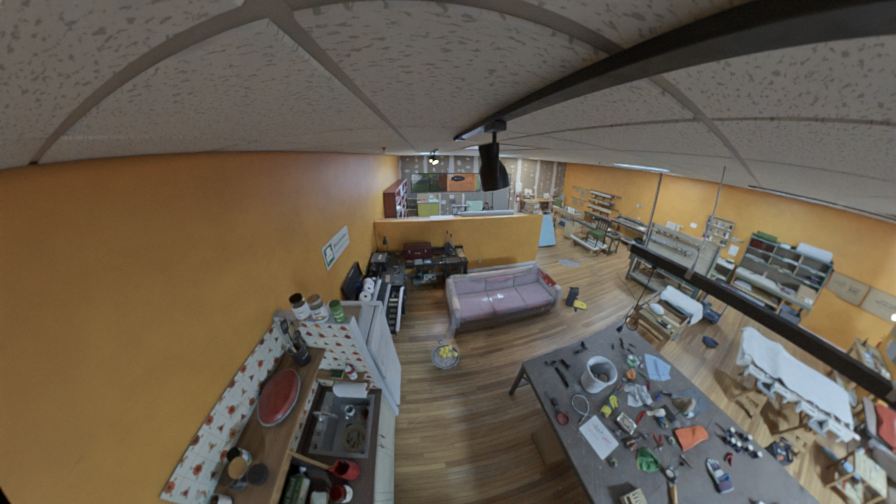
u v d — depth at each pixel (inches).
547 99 8.86
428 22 4.44
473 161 345.53
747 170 15.60
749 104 2.98
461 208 363.54
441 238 164.94
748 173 17.02
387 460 32.38
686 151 16.98
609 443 24.50
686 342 65.31
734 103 3.59
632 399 34.49
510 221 173.17
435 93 11.75
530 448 41.95
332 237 75.59
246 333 23.59
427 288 155.90
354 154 105.58
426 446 44.75
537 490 26.08
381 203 183.80
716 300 84.83
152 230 9.54
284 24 3.30
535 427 50.32
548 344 95.73
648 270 144.98
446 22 4.47
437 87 10.59
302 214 53.37
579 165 343.32
